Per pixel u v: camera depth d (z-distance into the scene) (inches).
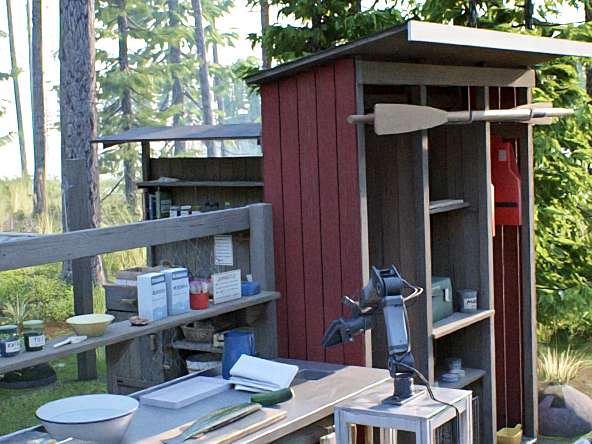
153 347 264.50
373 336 191.71
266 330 168.96
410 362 139.07
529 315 225.13
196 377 156.03
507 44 182.10
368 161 189.07
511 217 222.12
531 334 225.27
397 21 396.42
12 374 299.37
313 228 169.48
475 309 205.20
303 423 136.76
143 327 141.11
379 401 138.52
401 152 185.27
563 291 286.82
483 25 332.90
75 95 408.34
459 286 210.68
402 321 141.19
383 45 163.06
